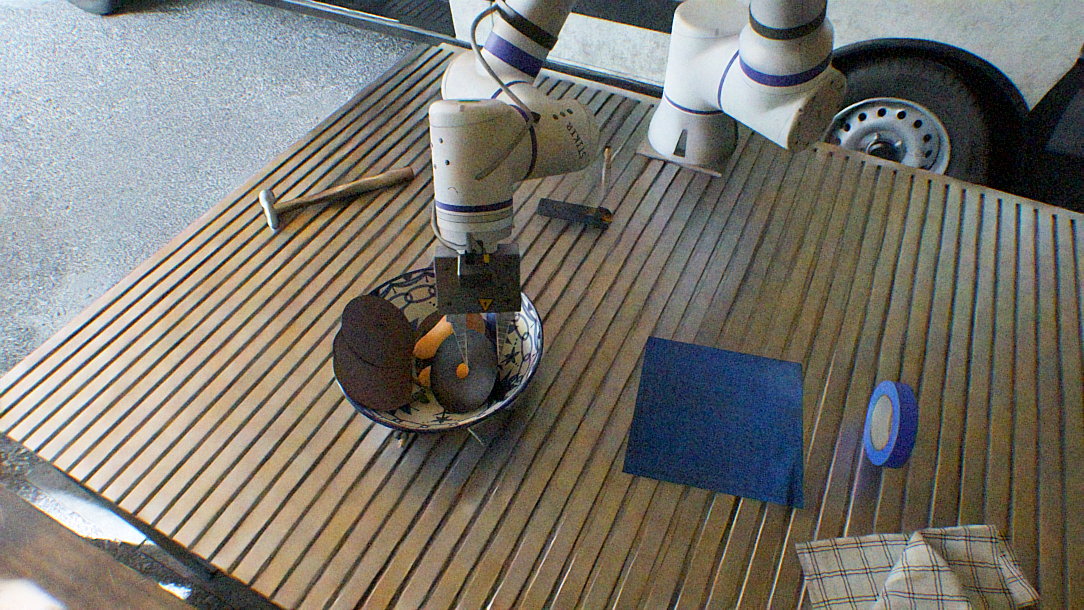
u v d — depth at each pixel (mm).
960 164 2146
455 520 875
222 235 1238
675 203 1309
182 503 886
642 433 964
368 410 878
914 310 1128
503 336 912
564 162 853
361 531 864
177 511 878
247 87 3161
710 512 886
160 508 881
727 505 893
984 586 818
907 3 1849
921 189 1347
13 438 948
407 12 2810
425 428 869
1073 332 1098
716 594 815
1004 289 1163
